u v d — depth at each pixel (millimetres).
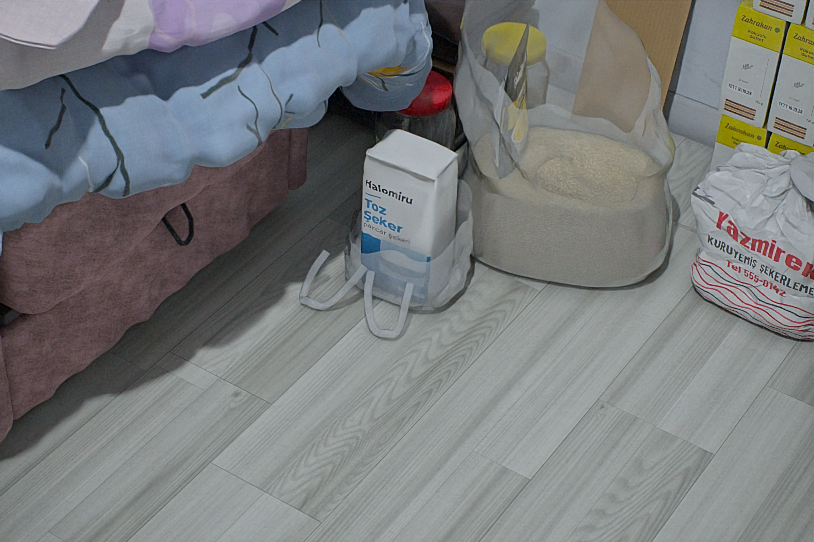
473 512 2309
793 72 2611
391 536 2270
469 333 2591
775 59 2616
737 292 2622
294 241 2743
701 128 2991
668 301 2671
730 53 2657
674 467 2392
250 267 2688
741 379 2539
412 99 2602
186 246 2548
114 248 2268
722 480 2377
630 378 2530
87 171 1964
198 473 2341
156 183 2050
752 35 2616
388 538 2267
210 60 2115
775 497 2357
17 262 2155
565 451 2407
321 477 2346
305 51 2207
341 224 2783
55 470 2333
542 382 2514
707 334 2614
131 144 1995
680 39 2872
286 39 2205
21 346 2285
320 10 2253
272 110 2150
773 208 2518
